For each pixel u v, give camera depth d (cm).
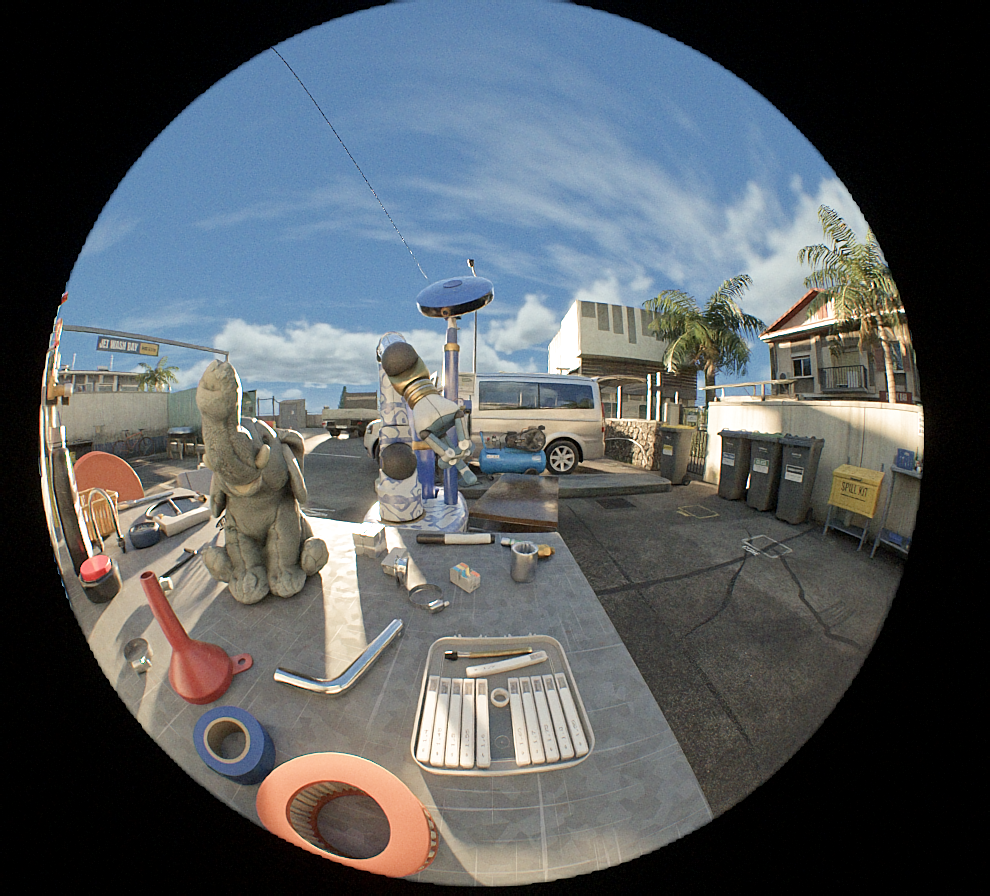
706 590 109.3
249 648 13.4
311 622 19.4
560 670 16.1
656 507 264.5
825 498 124.4
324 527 42.2
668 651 76.1
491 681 15.5
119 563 11.1
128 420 331.5
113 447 257.1
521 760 8.2
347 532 41.5
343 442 922.7
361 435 1193.9
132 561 13.6
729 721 29.2
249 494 19.8
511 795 5.9
